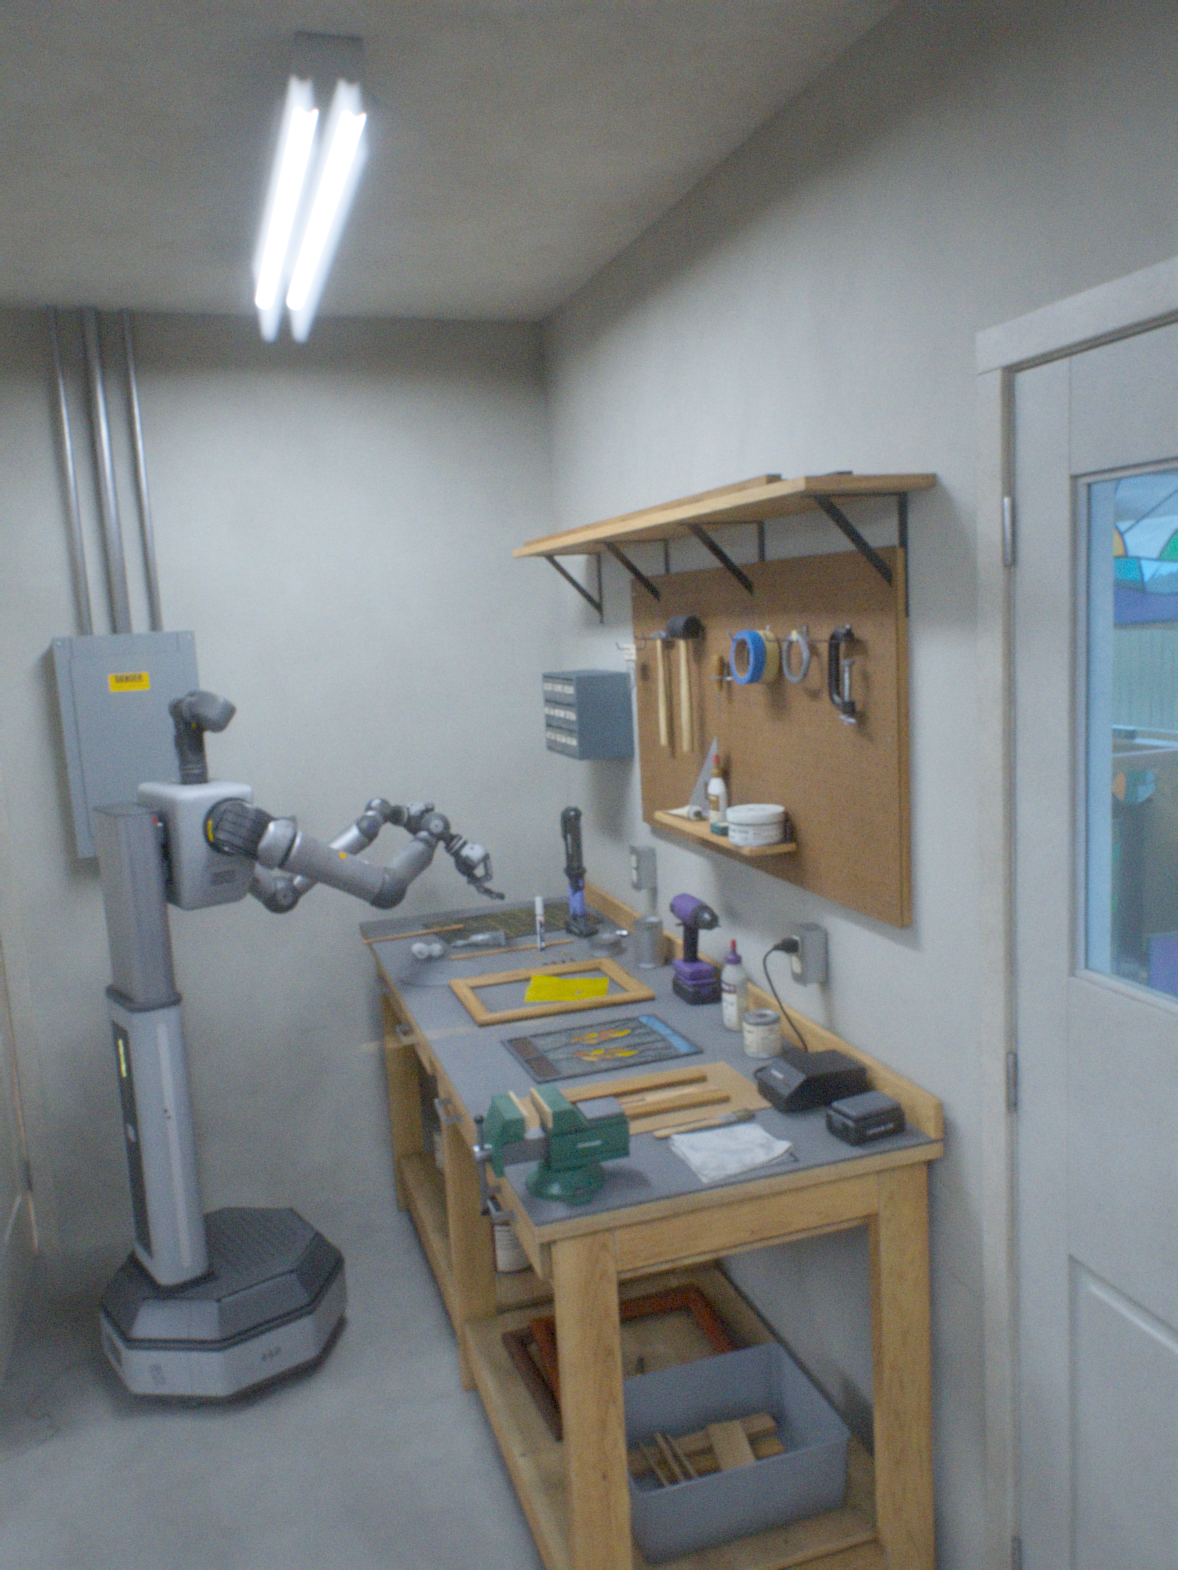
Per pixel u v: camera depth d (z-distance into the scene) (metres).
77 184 2.359
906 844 1.996
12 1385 2.927
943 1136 1.992
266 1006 3.643
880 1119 1.963
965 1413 2.013
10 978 3.401
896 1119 1.977
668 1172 1.895
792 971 2.345
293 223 2.436
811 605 2.190
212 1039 3.606
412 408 3.562
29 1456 2.671
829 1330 2.461
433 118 2.134
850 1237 2.335
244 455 3.436
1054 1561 1.823
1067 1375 1.748
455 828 3.756
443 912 3.651
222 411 3.404
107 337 3.293
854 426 2.041
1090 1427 1.718
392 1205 3.710
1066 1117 1.693
